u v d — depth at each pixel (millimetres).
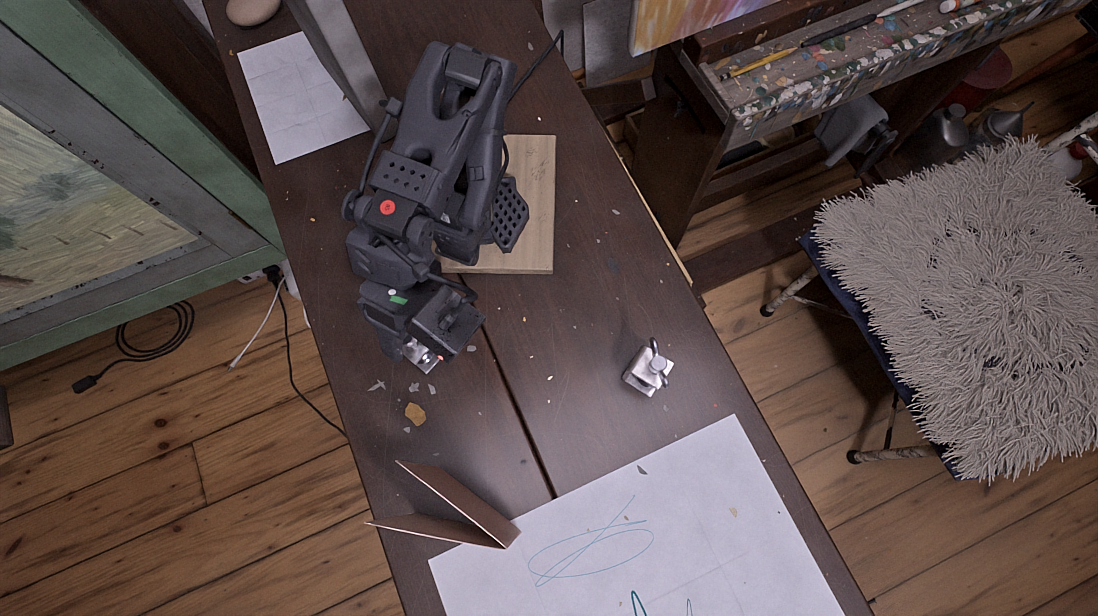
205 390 1303
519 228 599
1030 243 912
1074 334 867
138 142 720
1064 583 1173
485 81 415
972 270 912
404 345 513
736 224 1427
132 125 695
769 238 1360
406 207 393
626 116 1428
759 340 1334
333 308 605
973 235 922
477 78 421
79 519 1218
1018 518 1212
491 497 545
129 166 748
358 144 668
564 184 651
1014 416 830
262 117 679
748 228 1424
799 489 547
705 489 547
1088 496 1225
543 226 616
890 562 1186
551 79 696
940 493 1228
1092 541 1198
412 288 453
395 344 482
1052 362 858
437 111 427
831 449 1257
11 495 1234
